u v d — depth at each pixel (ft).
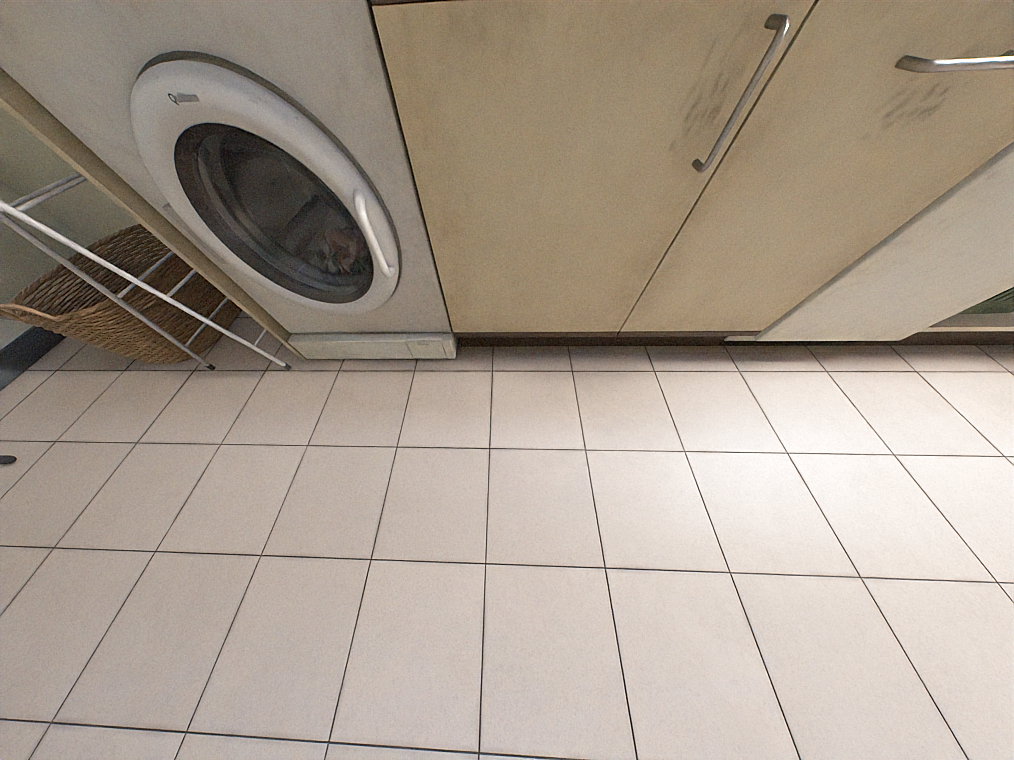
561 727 1.491
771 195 1.442
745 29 0.971
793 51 1.012
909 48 0.998
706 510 2.060
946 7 0.920
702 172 1.358
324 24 1.036
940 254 1.686
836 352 2.817
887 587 1.764
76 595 1.909
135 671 1.681
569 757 1.433
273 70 1.145
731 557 1.885
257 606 1.836
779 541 1.926
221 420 2.652
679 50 1.017
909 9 0.925
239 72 1.169
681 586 1.808
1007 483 2.074
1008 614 1.671
